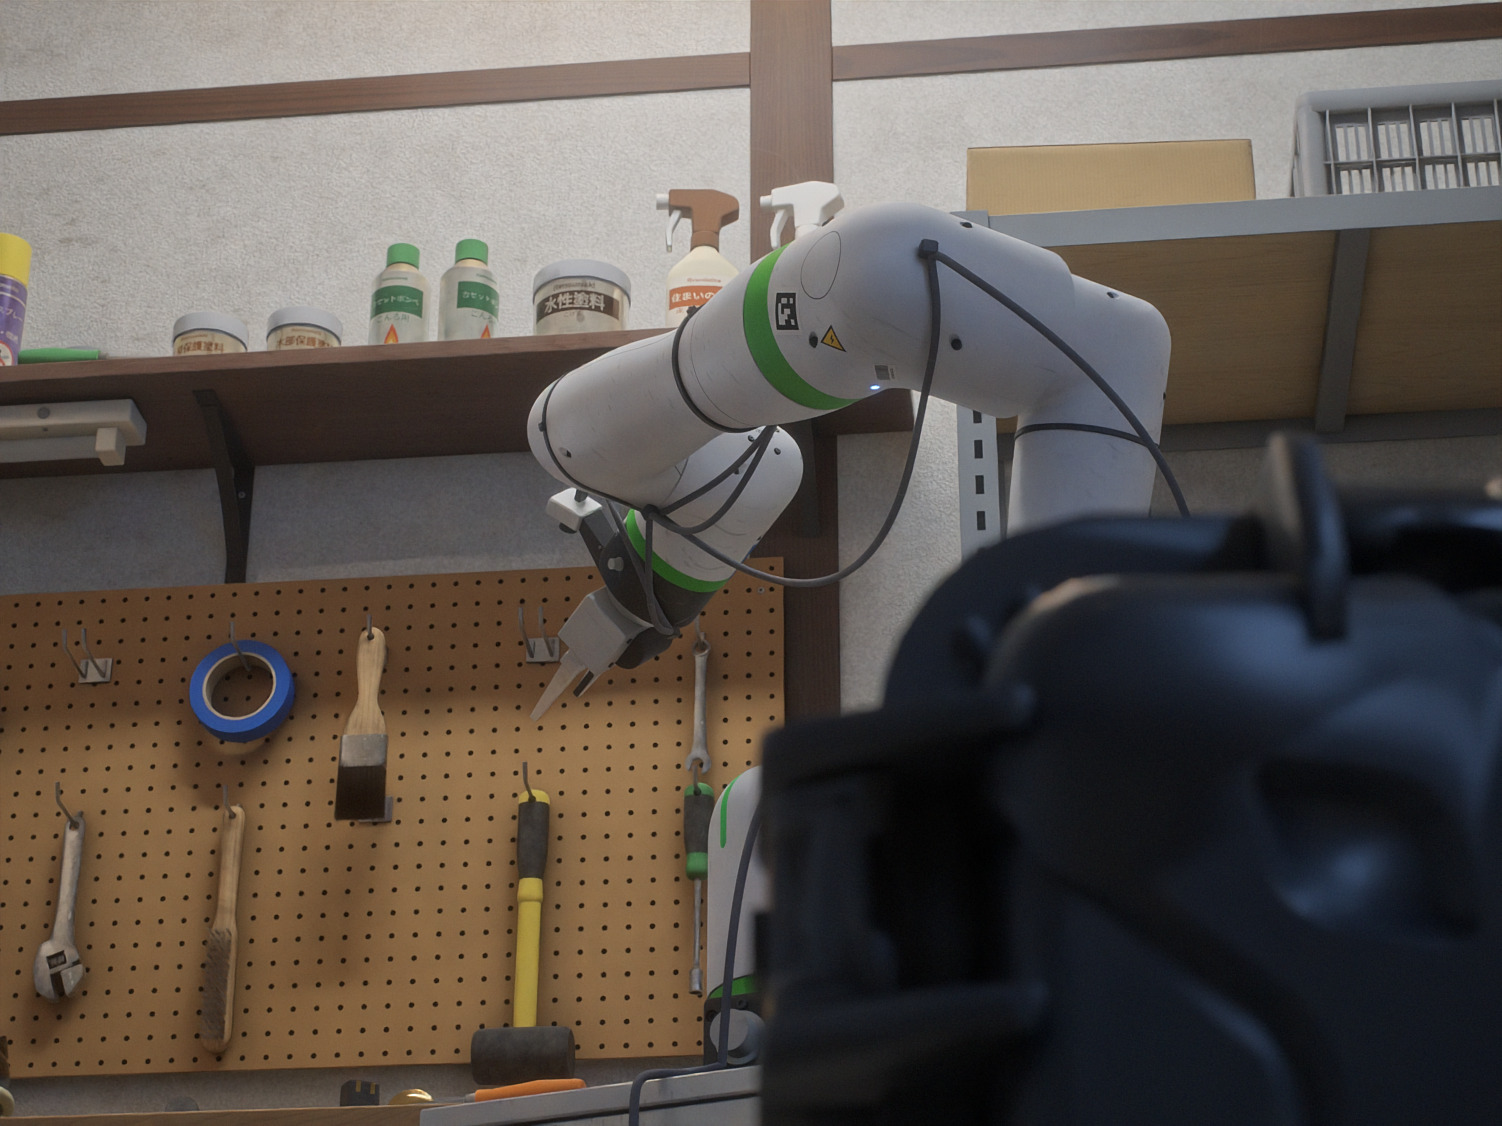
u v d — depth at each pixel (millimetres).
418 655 3311
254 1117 2471
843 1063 428
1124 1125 410
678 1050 3079
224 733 3256
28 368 3297
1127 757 432
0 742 3321
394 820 3227
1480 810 429
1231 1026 417
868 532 3341
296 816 3242
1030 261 2105
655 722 3243
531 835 3164
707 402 2244
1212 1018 417
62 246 3634
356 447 3424
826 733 444
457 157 3626
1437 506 467
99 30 3773
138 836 3252
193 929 3198
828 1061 427
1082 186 3130
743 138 3592
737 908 1849
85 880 3237
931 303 2050
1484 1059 413
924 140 3562
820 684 3261
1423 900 427
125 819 3263
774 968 443
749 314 2151
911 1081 435
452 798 3231
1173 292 3102
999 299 2018
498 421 3369
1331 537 449
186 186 3652
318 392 3312
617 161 3598
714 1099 1788
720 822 1997
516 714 3266
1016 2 3635
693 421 2289
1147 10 3608
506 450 3429
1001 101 3574
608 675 3274
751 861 1961
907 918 452
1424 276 3074
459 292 3370
